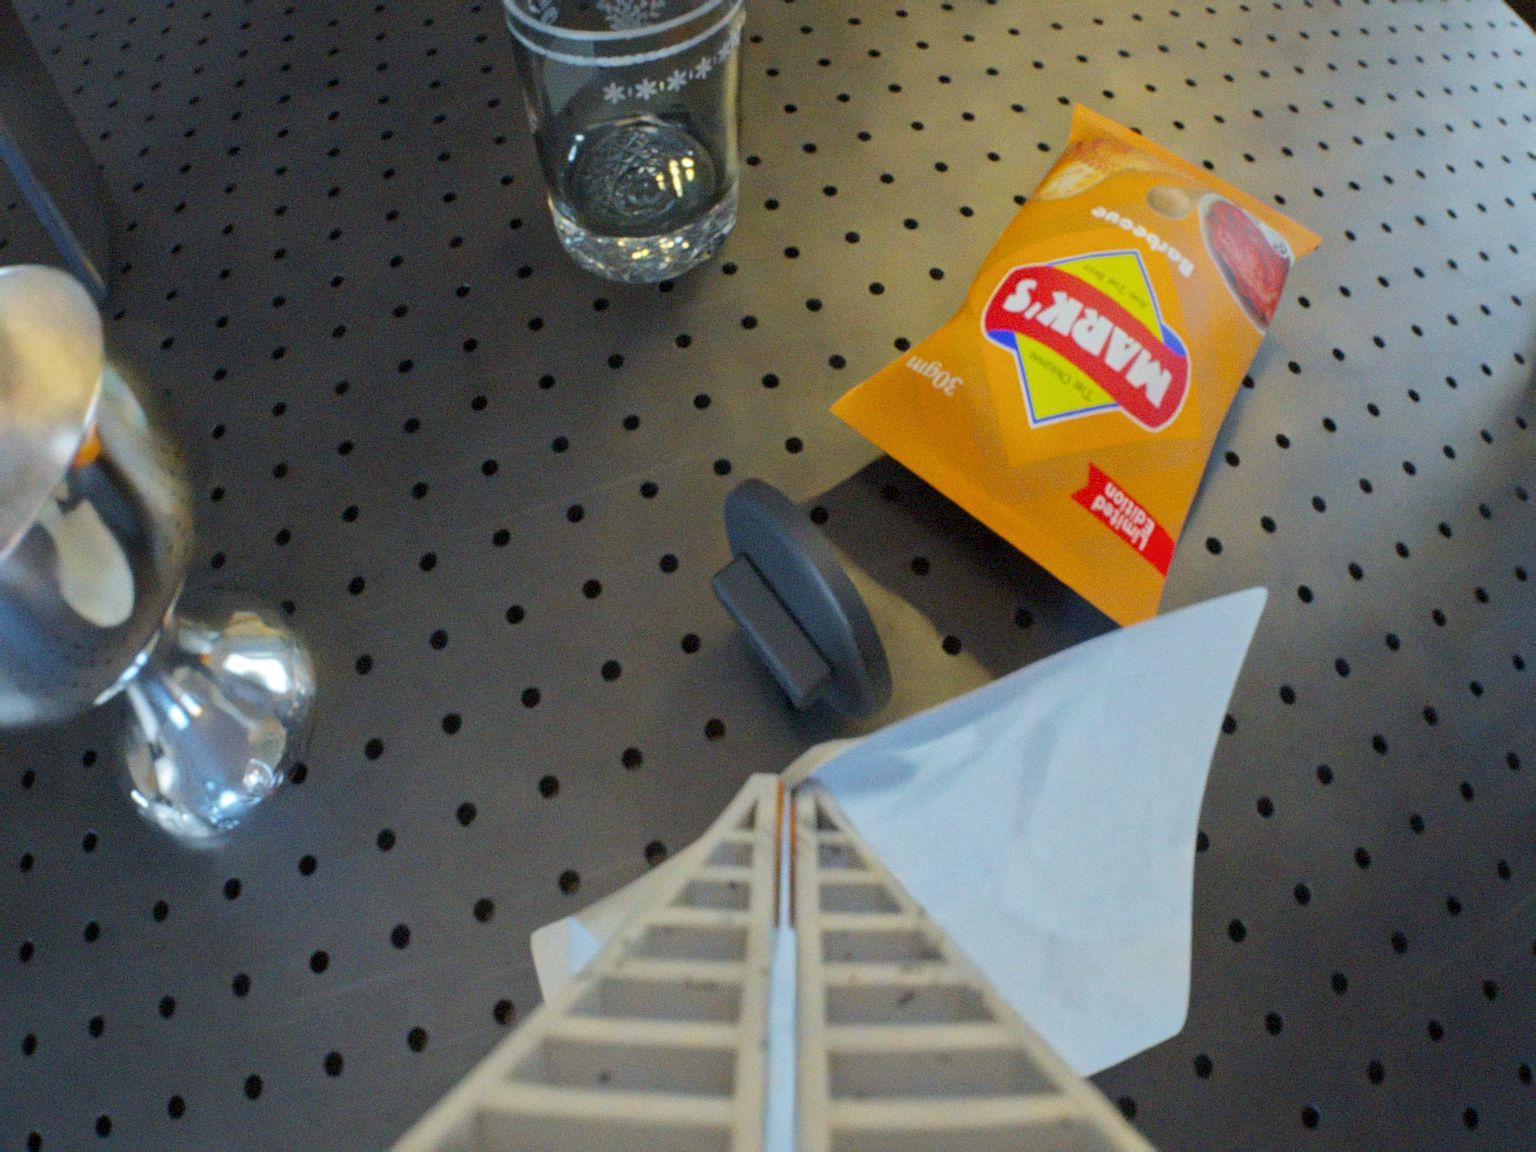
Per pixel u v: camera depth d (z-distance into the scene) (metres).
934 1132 0.080
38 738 0.262
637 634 0.286
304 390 0.324
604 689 0.278
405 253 0.355
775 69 0.409
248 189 0.373
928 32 0.426
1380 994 0.241
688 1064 0.091
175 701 0.232
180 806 0.241
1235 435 0.326
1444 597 0.299
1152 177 0.318
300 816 0.257
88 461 0.158
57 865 0.245
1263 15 0.455
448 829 0.258
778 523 0.229
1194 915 0.252
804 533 0.226
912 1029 0.093
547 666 0.281
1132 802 0.204
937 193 0.374
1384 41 0.456
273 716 0.253
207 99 0.404
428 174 0.375
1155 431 0.276
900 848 0.189
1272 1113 0.227
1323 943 0.248
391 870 0.252
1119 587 0.269
